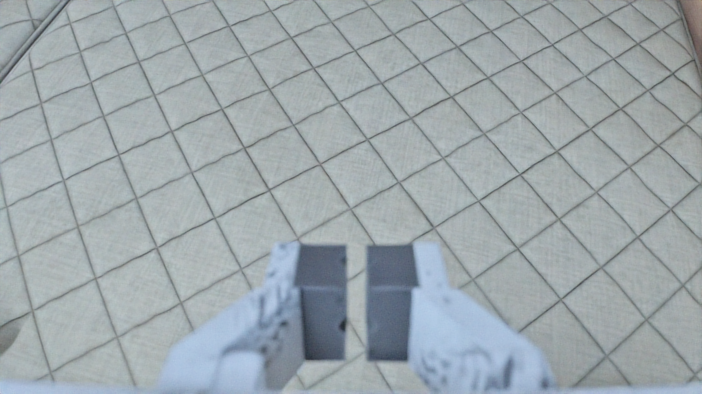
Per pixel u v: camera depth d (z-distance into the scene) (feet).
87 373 1.087
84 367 1.095
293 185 1.379
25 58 1.618
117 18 1.716
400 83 1.600
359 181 1.392
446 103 1.568
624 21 1.843
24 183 1.335
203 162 1.405
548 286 1.268
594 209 1.391
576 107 1.596
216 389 0.226
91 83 1.550
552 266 1.291
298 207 1.341
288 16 1.745
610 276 1.291
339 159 1.433
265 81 1.592
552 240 1.332
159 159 1.396
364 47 1.684
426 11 1.804
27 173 1.351
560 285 1.267
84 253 1.242
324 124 1.492
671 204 1.421
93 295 1.185
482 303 1.229
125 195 1.337
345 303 0.305
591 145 1.512
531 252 1.315
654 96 1.657
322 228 1.316
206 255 1.254
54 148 1.408
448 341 0.278
